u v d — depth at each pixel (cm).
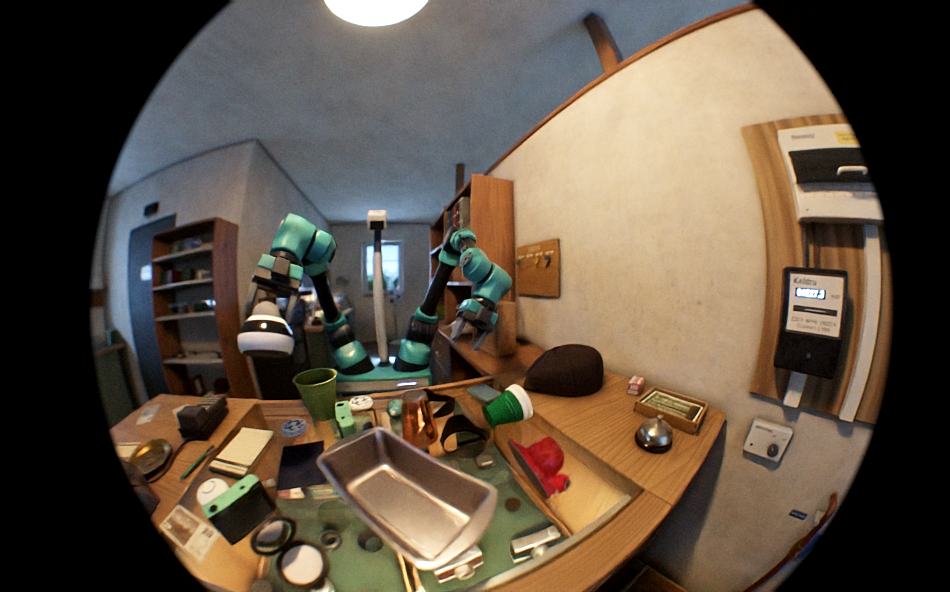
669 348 54.2
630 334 67.3
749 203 28.6
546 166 97.1
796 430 16.2
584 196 79.6
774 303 25.6
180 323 75.5
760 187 24.0
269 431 31.0
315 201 261.7
